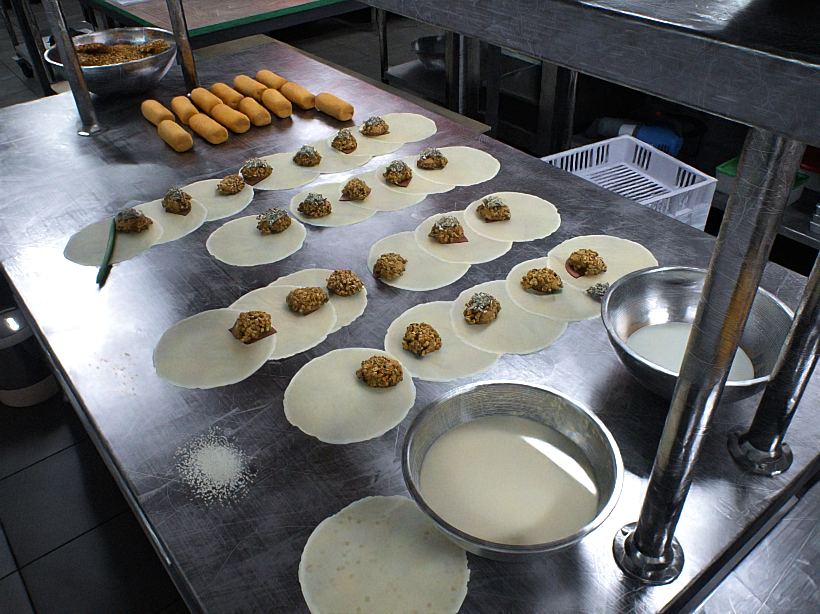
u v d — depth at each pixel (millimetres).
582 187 1202
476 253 1044
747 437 724
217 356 876
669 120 2537
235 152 1358
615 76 363
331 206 1174
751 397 793
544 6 381
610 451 630
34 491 1741
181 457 748
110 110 1553
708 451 733
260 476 725
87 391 834
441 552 647
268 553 652
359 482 715
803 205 2311
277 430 775
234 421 788
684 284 855
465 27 436
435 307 943
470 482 650
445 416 697
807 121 296
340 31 4806
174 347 893
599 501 628
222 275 1021
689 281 852
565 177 1233
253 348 885
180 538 668
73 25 4181
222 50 3794
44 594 1518
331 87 1626
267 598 616
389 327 912
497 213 1108
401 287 982
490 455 675
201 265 1044
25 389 1924
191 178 1274
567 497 633
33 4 5665
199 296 981
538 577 625
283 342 894
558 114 2805
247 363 863
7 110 1572
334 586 623
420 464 666
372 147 1353
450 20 444
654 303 861
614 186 2452
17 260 1071
